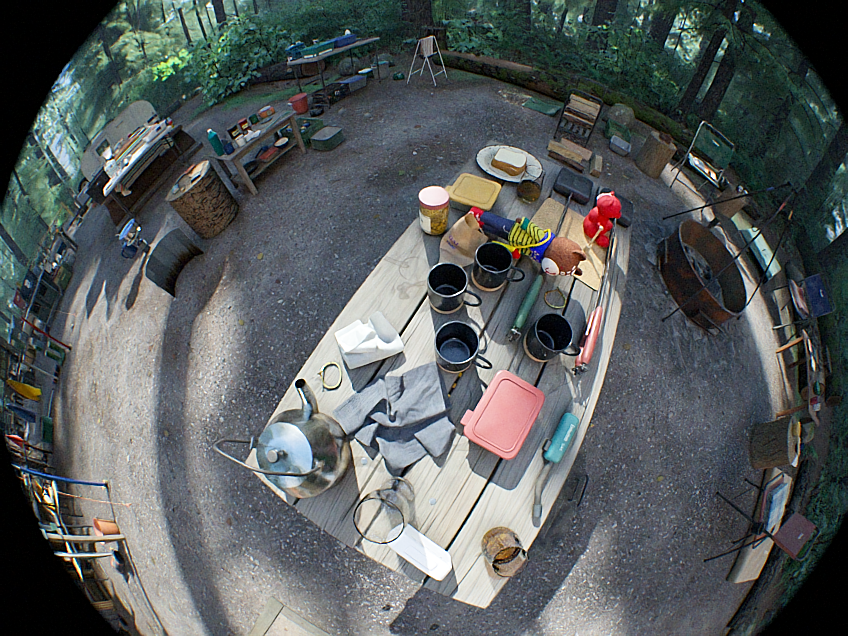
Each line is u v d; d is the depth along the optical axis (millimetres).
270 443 375
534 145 2197
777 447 721
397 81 2990
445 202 622
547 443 494
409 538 378
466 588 378
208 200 1463
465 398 554
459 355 586
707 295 1232
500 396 505
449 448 511
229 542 858
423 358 589
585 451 1032
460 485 480
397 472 489
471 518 450
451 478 486
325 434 434
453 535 435
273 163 2107
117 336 1321
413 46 4144
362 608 787
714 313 1257
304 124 2096
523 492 471
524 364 585
